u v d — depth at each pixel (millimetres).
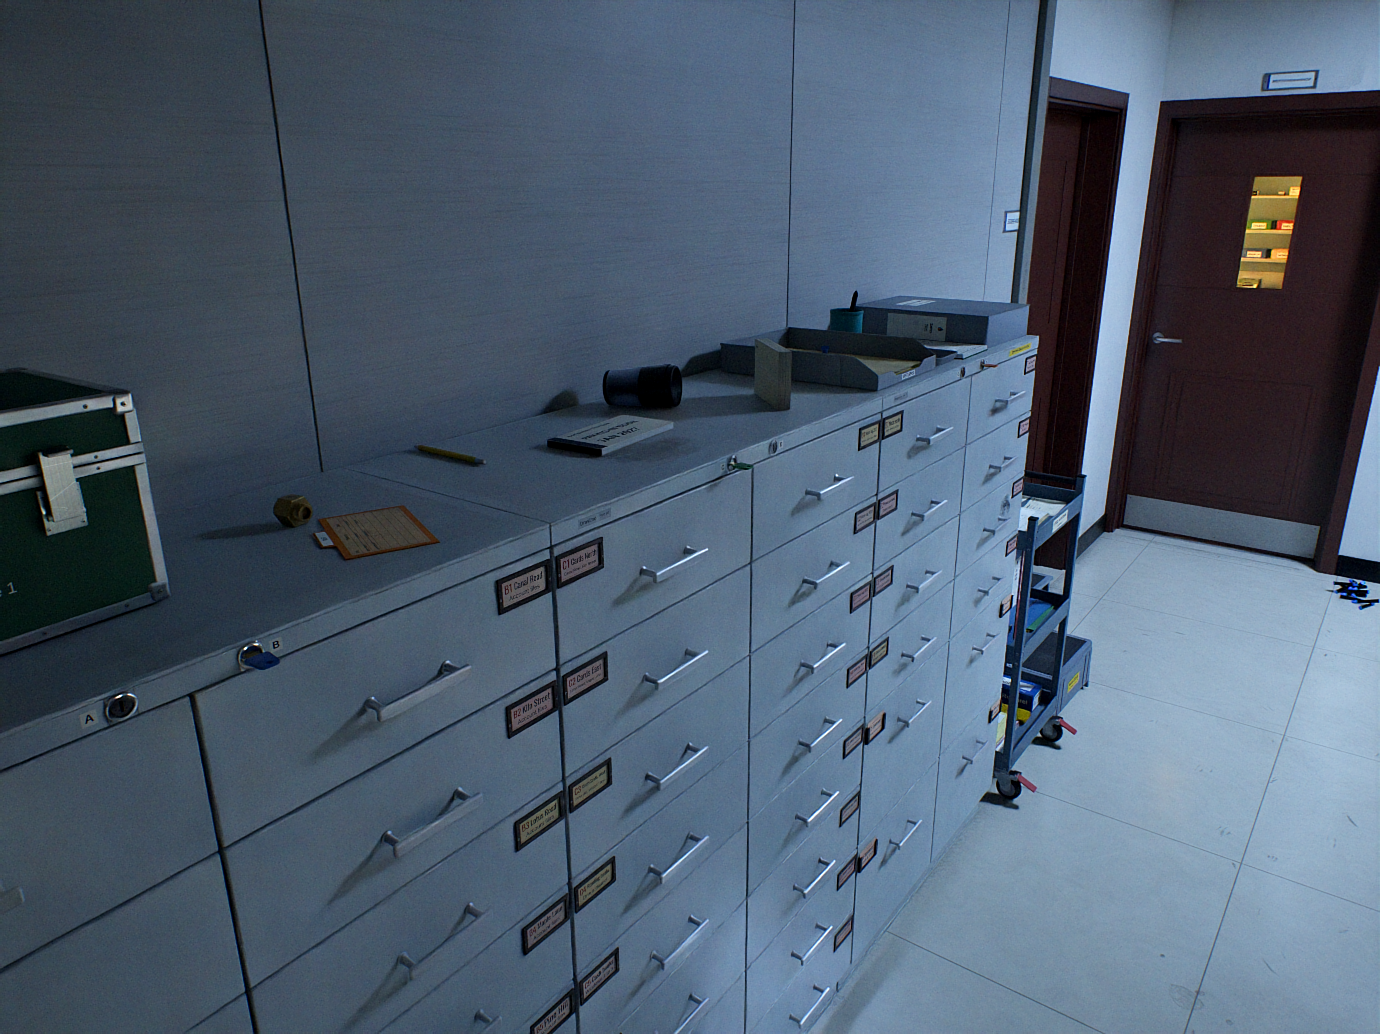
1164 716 3394
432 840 1089
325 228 1297
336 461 1377
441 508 1200
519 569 1119
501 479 1313
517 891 1223
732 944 1720
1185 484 4955
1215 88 4359
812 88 2165
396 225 1383
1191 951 2371
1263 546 4819
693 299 1963
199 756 848
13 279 1027
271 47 1197
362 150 1319
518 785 1187
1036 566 4699
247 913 916
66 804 766
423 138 1392
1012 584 2784
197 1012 893
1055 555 4647
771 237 2145
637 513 1276
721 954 1694
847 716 1934
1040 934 2427
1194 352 4780
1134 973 2307
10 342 1035
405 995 1101
